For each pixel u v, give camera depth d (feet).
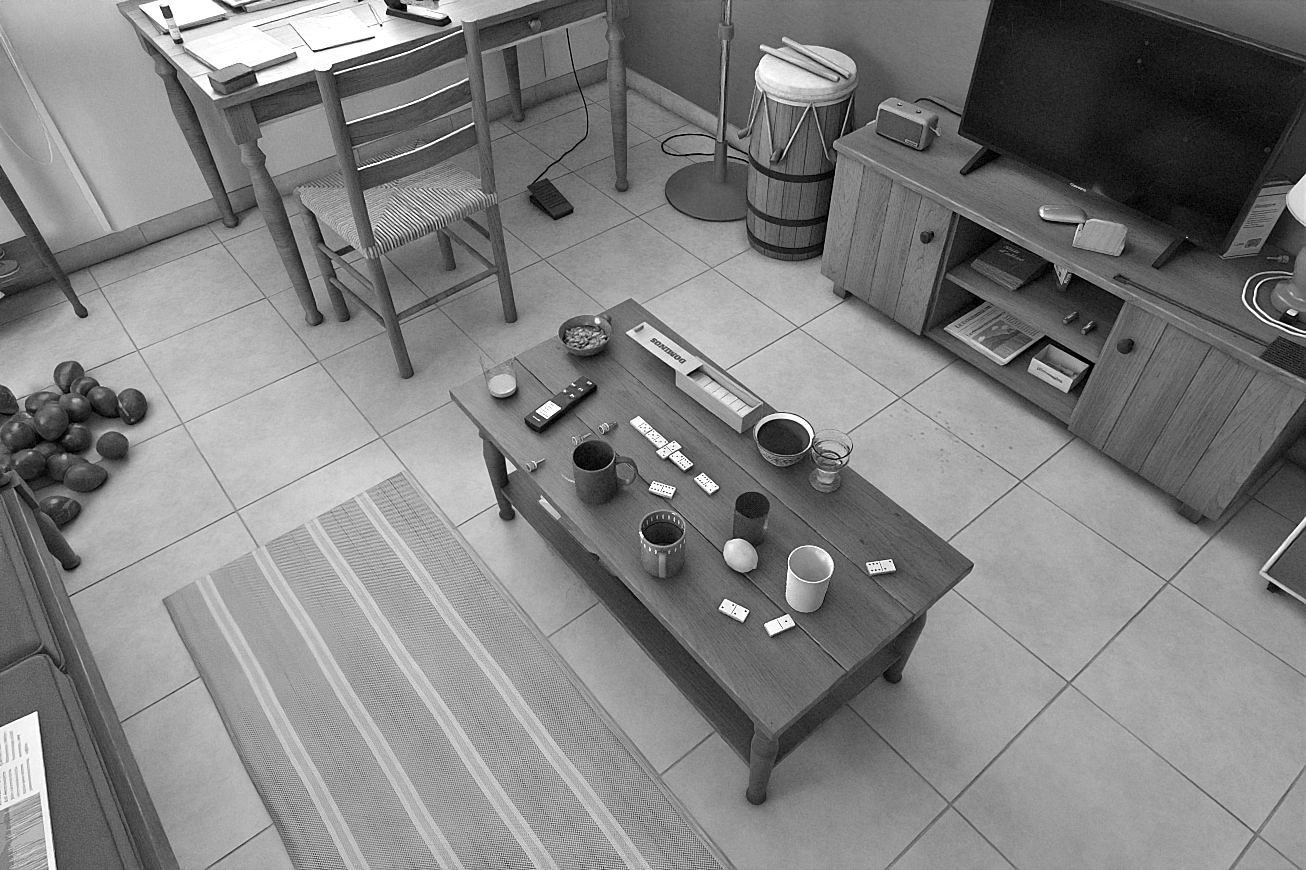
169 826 5.513
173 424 7.949
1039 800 5.569
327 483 7.448
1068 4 6.433
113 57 8.691
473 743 5.851
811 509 5.410
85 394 7.957
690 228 10.027
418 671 6.219
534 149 11.300
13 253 8.685
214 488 7.421
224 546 7.003
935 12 8.164
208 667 6.257
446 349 8.622
